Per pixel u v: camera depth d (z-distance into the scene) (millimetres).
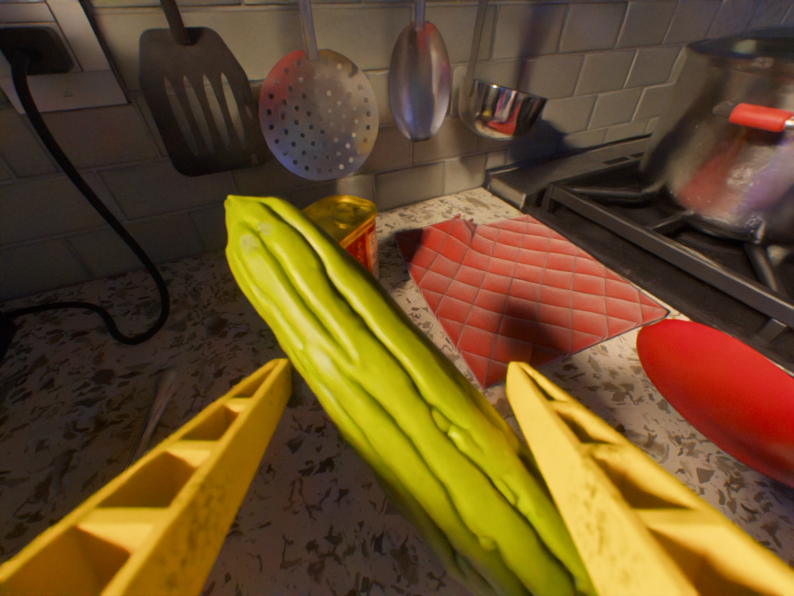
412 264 340
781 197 296
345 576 169
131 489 56
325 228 266
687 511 52
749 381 236
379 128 385
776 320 275
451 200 475
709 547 51
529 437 86
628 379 254
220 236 375
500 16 370
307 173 317
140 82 242
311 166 317
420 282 323
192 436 68
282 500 195
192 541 53
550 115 483
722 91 302
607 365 264
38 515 190
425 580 168
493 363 253
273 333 291
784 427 213
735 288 293
